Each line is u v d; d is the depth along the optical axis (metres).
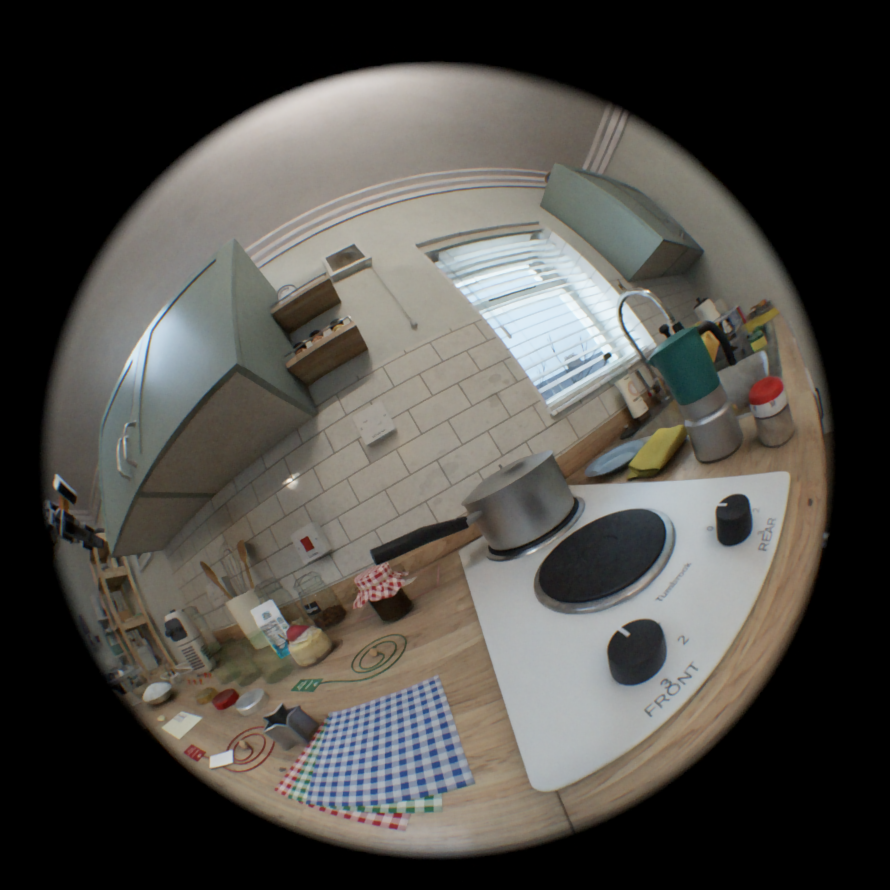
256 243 0.615
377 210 0.736
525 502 0.322
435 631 0.255
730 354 0.117
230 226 0.440
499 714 0.098
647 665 0.057
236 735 0.074
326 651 0.288
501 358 0.638
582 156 0.483
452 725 0.101
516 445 0.612
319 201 0.611
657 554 0.133
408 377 0.633
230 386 0.325
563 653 0.120
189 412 0.289
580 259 0.721
